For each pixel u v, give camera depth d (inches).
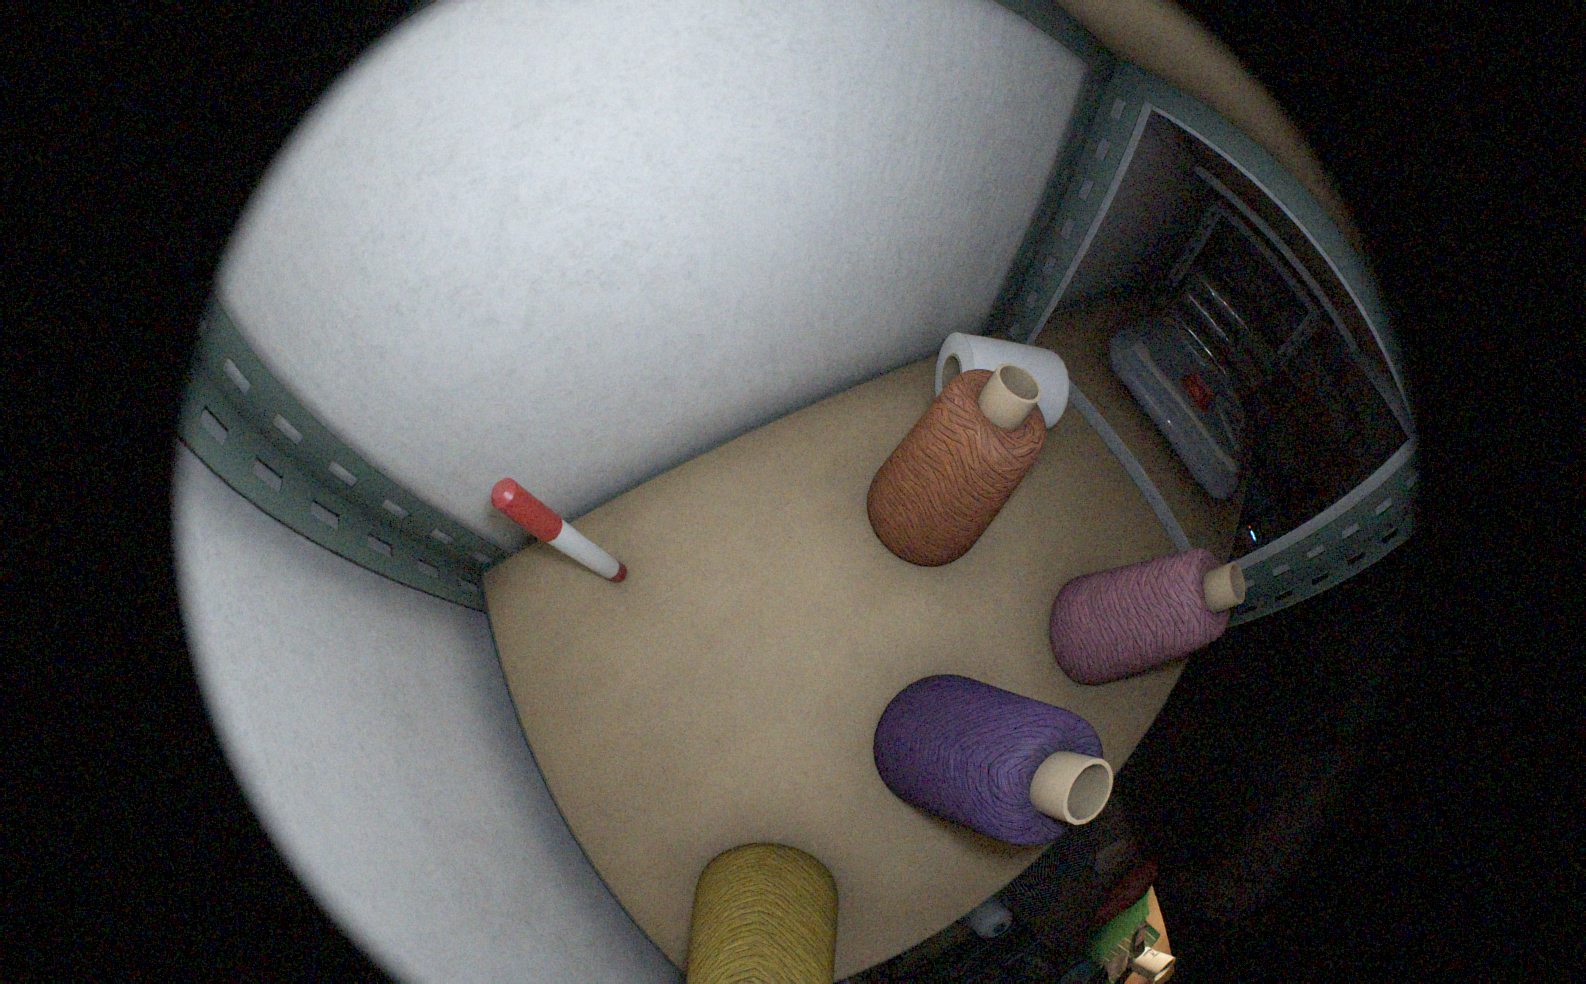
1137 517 11.38
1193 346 14.98
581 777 7.42
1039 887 13.66
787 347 10.39
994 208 8.70
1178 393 12.18
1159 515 12.26
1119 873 12.80
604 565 8.73
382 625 5.13
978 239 9.80
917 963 11.78
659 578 10.09
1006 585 10.23
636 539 10.56
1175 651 5.38
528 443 7.82
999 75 4.16
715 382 10.07
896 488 9.02
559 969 2.42
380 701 3.96
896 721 7.57
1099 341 16.39
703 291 7.37
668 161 4.47
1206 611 4.67
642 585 9.97
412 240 2.73
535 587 9.71
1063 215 9.32
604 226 4.93
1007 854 6.52
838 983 8.36
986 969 8.58
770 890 4.95
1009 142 6.33
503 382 6.14
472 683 7.72
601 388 7.99
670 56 2.68
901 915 5.83
